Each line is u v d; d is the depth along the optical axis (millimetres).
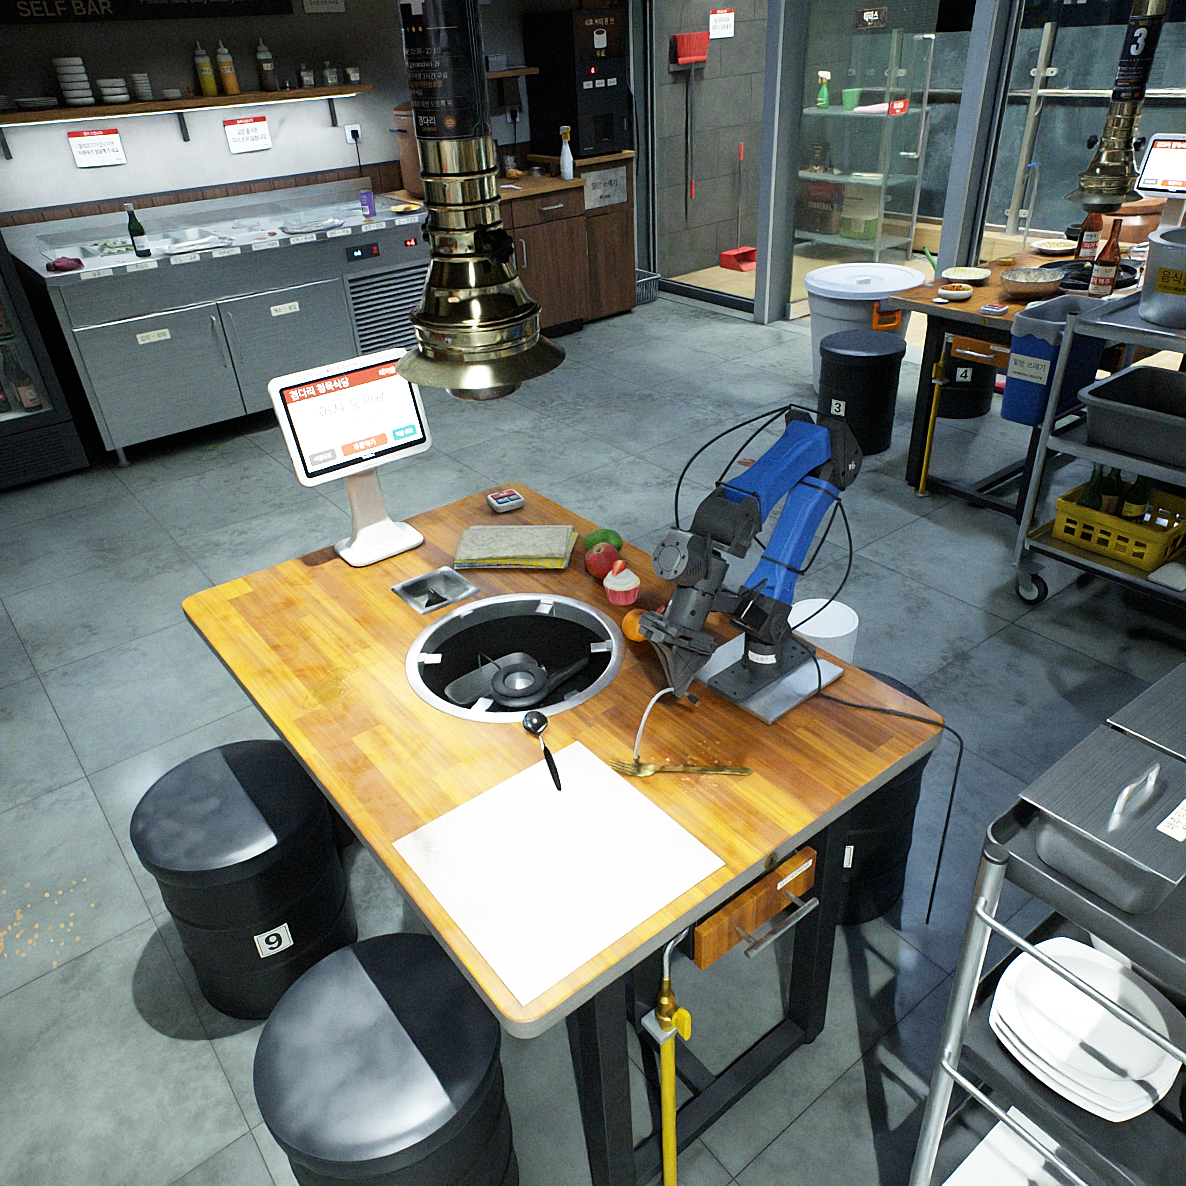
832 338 3911
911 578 3129
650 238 6341
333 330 4564
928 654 2767
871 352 3745
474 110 1162
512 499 2107
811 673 1524
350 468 1841
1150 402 2795
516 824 1288
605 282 5801
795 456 1339
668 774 1357
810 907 1294
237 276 4224
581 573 1856
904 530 3409
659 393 4752
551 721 1473
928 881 2067
